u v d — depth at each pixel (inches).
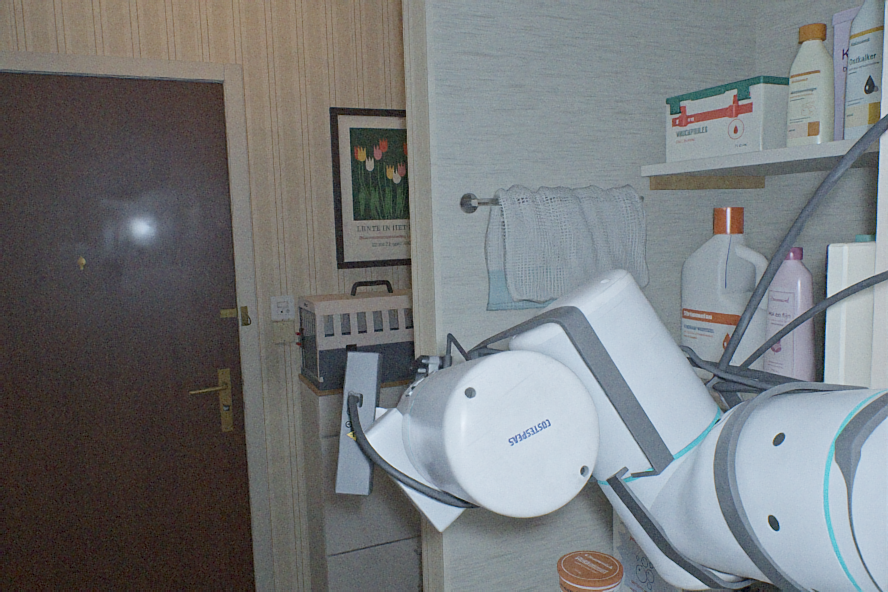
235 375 95.44
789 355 41.30
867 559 10.93
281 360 97.81
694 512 15.30
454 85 43.43
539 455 15.69
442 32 42.80
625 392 17.07
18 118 82.56
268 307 96.41
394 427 20.74
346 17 97.16
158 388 91.58
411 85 45.20
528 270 42.59
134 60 86.54
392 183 101.66
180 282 91.50
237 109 91.98
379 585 94.16
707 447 15.07
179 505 94.00
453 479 15.89
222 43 90.93
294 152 95.94
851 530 11.11
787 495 12.46
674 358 17.90
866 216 46.10
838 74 42.40
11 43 81.59
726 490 13.83
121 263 88.45
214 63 90.32
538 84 45.83
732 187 51.55
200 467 94.66
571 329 16.87
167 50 88.37
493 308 44.20
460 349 23.38
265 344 96.70
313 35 95.56
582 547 50.75
